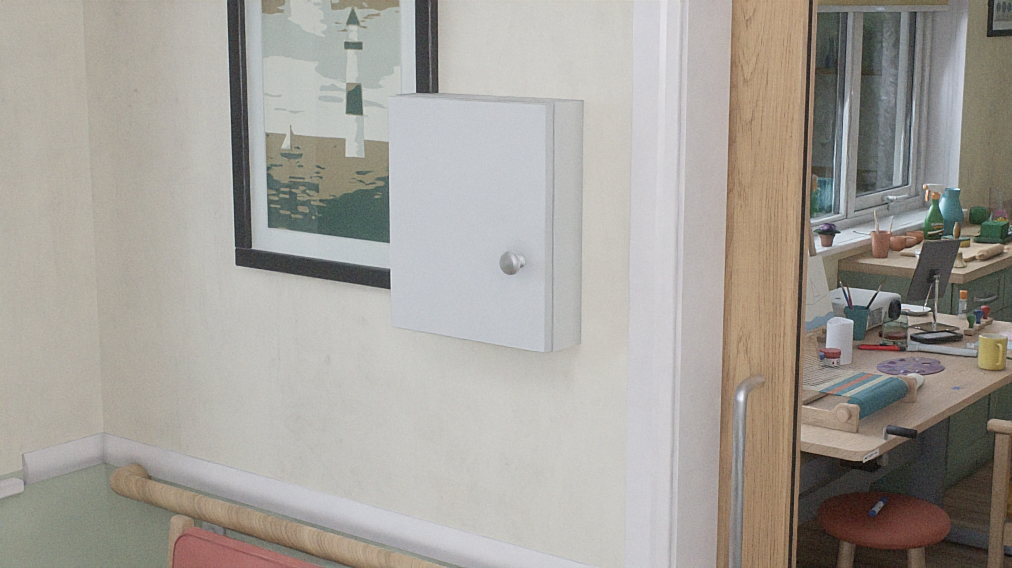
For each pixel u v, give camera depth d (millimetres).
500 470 2361
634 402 2164
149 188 2784
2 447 2796
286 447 2657
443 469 2435
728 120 2158
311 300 2564
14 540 2841
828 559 4937
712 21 2090
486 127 2163
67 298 2874
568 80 2173
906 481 5547
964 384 4238
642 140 2090
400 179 2279
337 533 2610
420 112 2235
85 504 2964
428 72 2304
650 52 2062
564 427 2270
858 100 5925
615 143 2139
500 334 2203
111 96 2812
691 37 2051
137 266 2838
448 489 2434
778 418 2206
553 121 2113
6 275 2761
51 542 2909
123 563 3003
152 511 2921
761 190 2168
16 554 2848
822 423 3807
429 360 2418
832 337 4464
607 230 2170
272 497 2674
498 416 2347
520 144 2130
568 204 2160
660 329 2124
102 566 3015
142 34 2732
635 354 2150
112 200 2856
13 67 2723
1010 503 4102
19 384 2810
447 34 2298
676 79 2052
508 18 2222
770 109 2140
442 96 2233
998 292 5678
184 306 2772
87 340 2923
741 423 2174
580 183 2178
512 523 2362
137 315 2860
